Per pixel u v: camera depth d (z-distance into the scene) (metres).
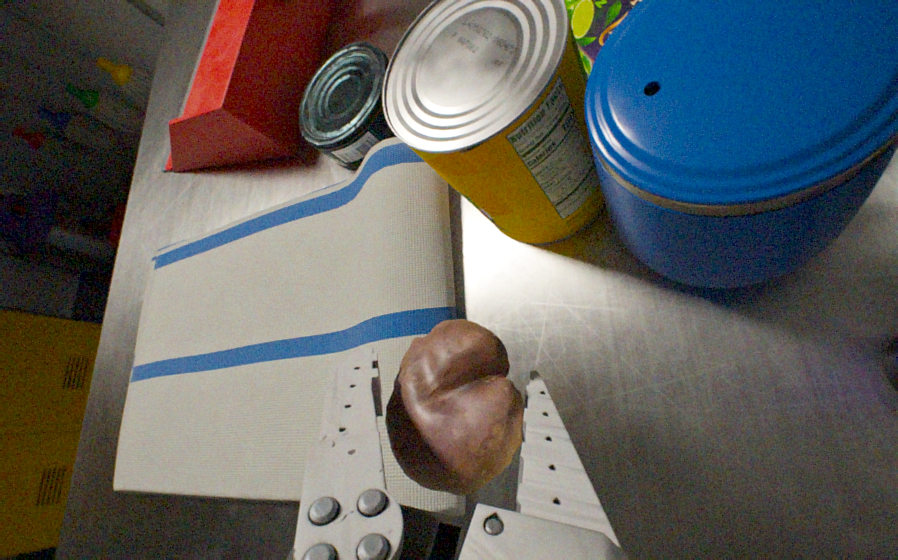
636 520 0.182
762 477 0.166
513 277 0.238
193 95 0.477
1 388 1.665
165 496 0.335
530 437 0.119
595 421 0.199
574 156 0.175
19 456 1.673
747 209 0.110
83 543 0.372
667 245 0.144
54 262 2.060
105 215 2.176
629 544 0.181
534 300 0.228
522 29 0.149
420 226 0.250
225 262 0.361
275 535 0.273
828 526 0.154
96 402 0.421
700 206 0.113
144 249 0.452
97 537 0.364
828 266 0.172
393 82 0.174
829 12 0.102
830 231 0.131
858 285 0.166
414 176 0.259
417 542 0.090
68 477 1.789
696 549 0.170
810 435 0.162
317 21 0.374
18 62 1.379
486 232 0.254
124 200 1.963
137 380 0.380
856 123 0.096
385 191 0.259
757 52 0.107
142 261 0.448
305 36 0.364
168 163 0.465
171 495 0.326
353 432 0.119
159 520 0.331
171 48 0.552
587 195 0.203
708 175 0.109
